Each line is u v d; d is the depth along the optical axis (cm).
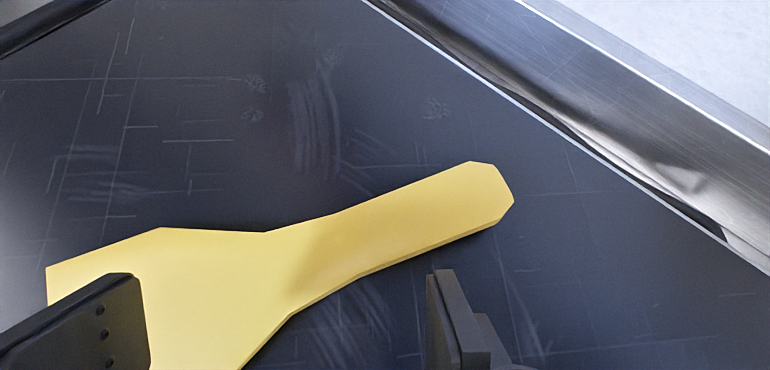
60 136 17.6
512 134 19.9
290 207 17.2
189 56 20.1
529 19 22.7
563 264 17.2
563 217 18.2
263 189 17.4
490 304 16.2
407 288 16.1
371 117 19.6
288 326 15.1
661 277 17.4
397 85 20.6
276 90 19.7
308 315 15.3
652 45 20.9
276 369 14.4
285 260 14.9
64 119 17.9
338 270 14.7
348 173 18.1
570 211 18.4
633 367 15.6
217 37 20.8
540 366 15.3
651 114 21.9
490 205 15.8
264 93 19.6
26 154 17.1
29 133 17.5
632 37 21.3
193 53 20.2
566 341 15.8
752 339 16.6
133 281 10.1
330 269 14.7
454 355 6.9
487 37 25.6
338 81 20.3
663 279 17.3
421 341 15.3
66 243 15.6
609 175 19.4
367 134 19.1
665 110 21.2
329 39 21.5
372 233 15.2
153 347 13.9
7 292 14.7
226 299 14.5
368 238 15.1
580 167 19.5
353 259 14.8
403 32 22.2
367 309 15.6
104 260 15.2
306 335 15.0
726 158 20.8
